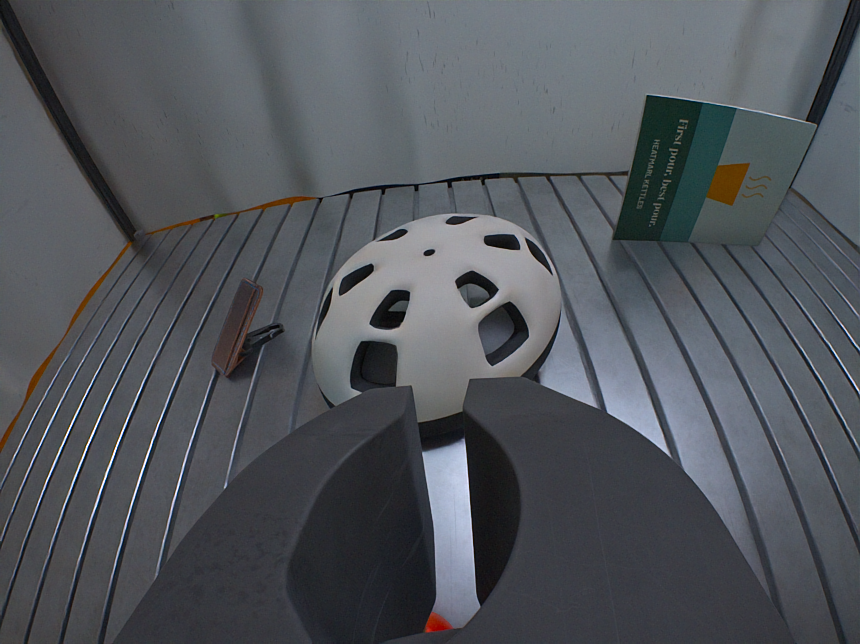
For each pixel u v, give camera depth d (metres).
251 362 0.409
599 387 0.337
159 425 0.362
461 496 0.287
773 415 0.277
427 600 0.087
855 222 0.416
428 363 0.261
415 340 0.259
